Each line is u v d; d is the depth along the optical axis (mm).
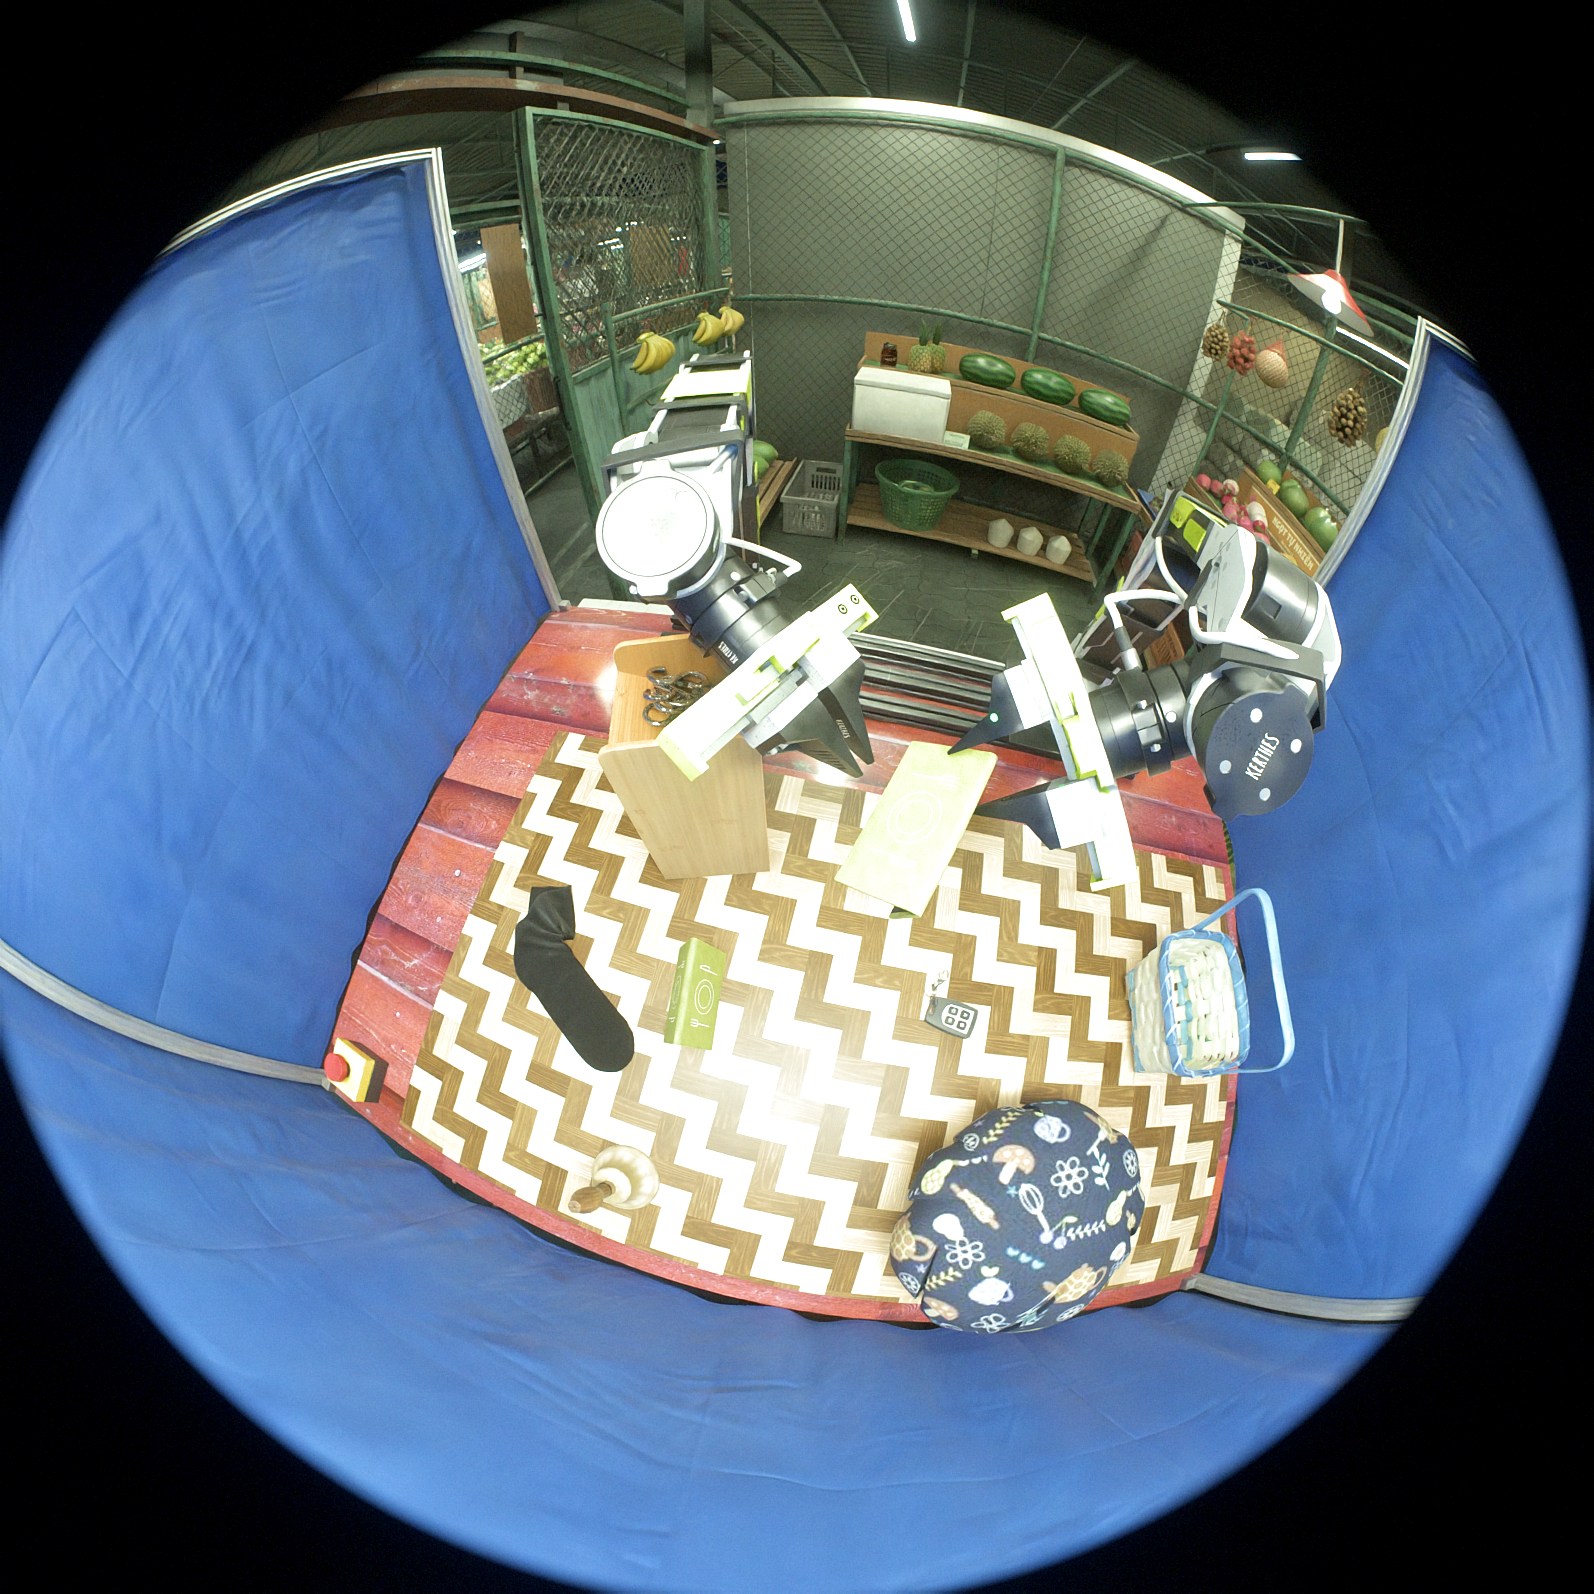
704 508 220
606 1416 134
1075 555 2202
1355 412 394
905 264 1439
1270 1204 264
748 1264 399
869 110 643
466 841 674
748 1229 423
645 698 450
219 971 318
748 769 437
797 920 615
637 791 451
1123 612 444
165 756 245
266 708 383
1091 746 250
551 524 2565
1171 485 2179
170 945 246
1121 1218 271
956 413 1792
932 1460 104
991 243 1201
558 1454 77
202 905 300
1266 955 496
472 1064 509
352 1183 289
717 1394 193
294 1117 322
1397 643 267
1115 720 241
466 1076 500
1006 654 1930
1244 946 548
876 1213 430
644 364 1222
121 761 181
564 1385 155
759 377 2181
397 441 441
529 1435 86
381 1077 477
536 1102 492
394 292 282
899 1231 332
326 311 212
